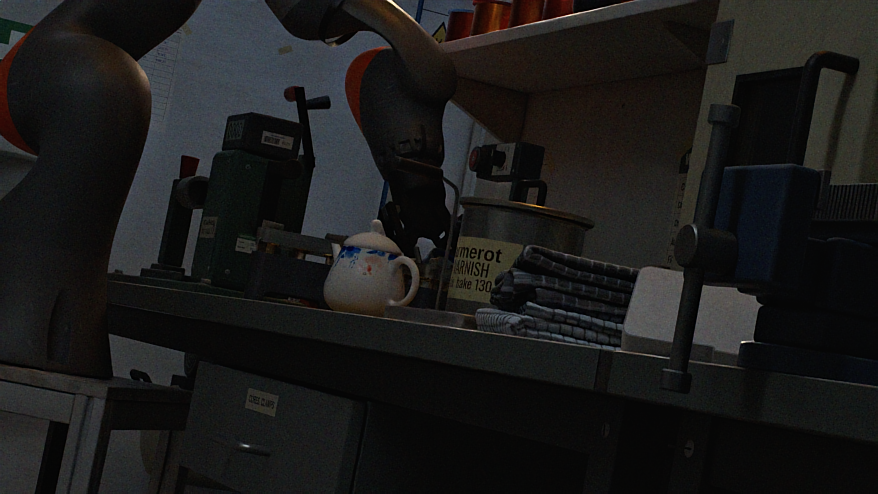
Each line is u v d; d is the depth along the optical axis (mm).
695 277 1133
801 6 1717
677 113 2792
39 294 2549
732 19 1821
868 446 1118
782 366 1134
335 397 1896
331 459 1872
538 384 1526
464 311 1872
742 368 1170
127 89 2583
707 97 1838
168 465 2746
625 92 2957
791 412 1110
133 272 5344
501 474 1904
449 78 2765
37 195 2562
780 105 1844
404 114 2741
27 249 2558
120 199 2617
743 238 1132
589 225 1896
